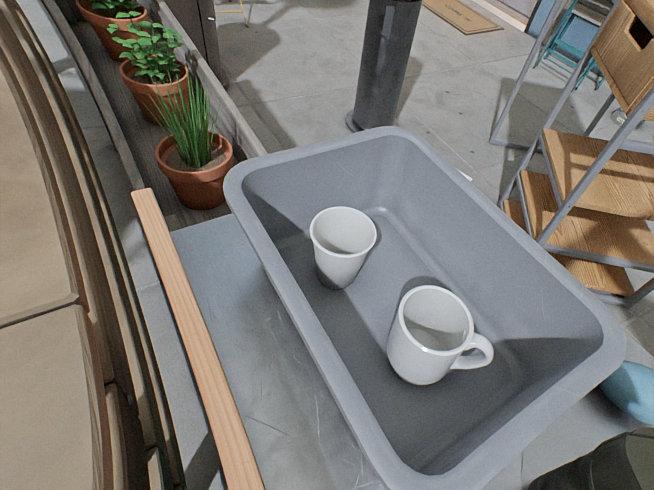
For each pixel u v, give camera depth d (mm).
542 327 478
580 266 1759
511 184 1915
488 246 514
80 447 324
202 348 382
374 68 1999
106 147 1876
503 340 529
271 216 549
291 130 2190
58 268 414
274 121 2219
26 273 407
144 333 1079
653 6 1192
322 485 404
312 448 422
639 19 1345
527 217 1663
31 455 321
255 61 2612
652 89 1087
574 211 1701
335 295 542
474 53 3240
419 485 294
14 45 1022
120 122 1210
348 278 529
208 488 1099
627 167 1580
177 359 1295
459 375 496
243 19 2976
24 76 879
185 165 969
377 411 452
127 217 1632
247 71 2516
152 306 1399
